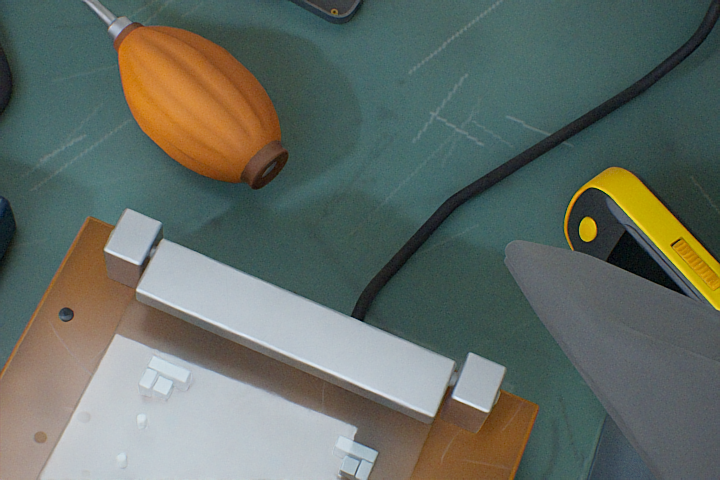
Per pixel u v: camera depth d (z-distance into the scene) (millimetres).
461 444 525
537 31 675
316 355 503
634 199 573
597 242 598
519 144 648
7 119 627
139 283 508
